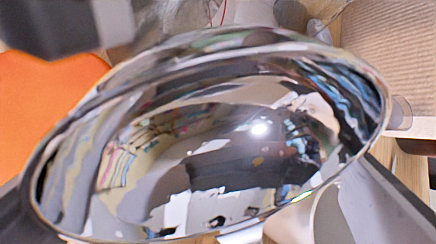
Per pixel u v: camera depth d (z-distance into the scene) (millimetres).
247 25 51
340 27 444
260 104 94
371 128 71
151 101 80
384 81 53
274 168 98
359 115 73
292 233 234
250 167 100
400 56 330
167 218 88
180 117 91
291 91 88
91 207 72
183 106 89
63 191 62
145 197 86
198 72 80
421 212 59
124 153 82
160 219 87
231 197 97
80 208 68
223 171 100
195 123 94
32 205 50
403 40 334
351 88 70
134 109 78
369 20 396
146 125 84
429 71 293
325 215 295
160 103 83
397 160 417
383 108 61
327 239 275
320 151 89
